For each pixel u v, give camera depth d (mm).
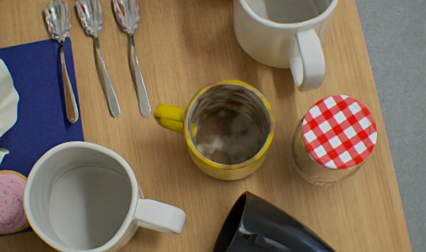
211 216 708
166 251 702
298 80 694
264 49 686
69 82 723
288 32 632
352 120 623
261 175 715
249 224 622
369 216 703
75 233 696
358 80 734
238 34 712
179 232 620
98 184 707
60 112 732
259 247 619
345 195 708
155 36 751
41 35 755
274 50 681
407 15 1695
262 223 626
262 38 659
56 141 725
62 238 693
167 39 749
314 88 666
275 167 717
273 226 628
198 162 660
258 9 745
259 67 740
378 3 1704
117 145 726
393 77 1662
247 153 714
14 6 763
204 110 700
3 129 700
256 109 679
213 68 741
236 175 664
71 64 742
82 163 682
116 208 703
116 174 709
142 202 606
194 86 737
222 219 707
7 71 698
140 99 733
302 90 668
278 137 723
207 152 715
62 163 649
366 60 738
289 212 706
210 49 746
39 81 740
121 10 756
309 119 624
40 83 739
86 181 707
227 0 757
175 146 724
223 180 715
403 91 1654
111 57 747
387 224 701
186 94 736
